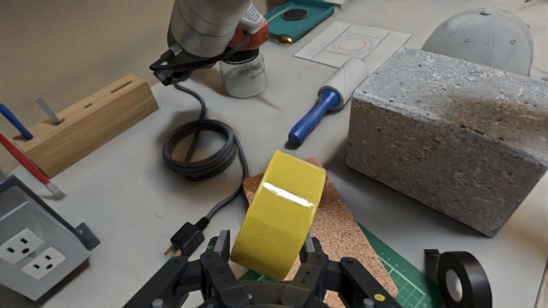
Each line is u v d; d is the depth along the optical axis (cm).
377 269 34.4
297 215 21.1
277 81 66.6
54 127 52.3
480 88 36.0
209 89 67.3
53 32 54.9
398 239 39.1
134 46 67.0
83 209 47.9
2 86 52.5
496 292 33.7
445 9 81.7
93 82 63.6
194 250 40.6
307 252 20.5
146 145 56.7
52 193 48.5
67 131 52.2
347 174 47.1
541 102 33.3
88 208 47.9
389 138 38.6
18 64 53.0
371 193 44.3
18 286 33.5
